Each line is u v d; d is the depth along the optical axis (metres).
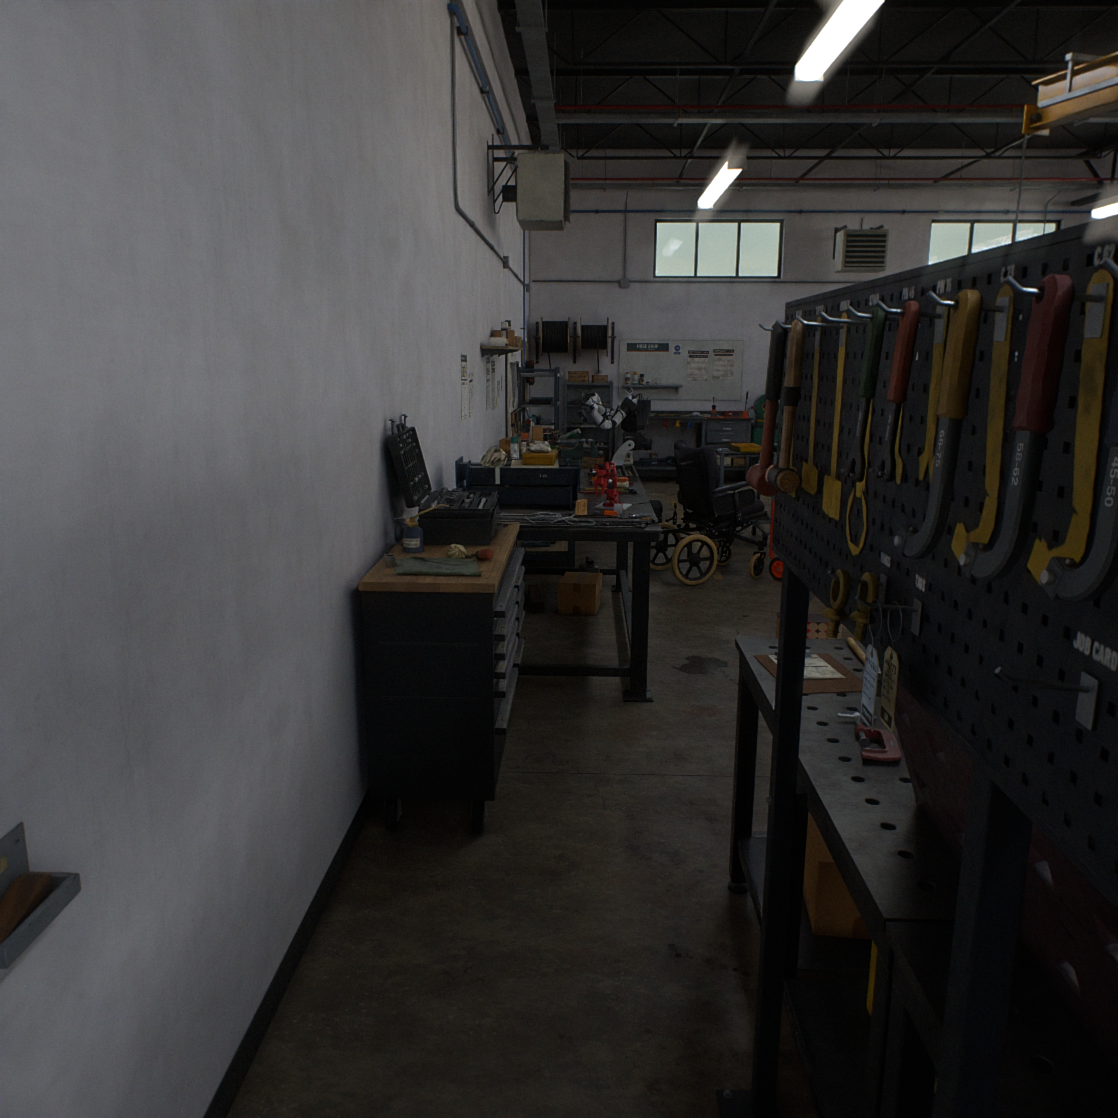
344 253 3.096
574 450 7.355
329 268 2.917
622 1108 2.165
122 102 1.609
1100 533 0.621
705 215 12.735
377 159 3.564
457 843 3.335
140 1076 1.719
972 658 0.961
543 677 5.060
